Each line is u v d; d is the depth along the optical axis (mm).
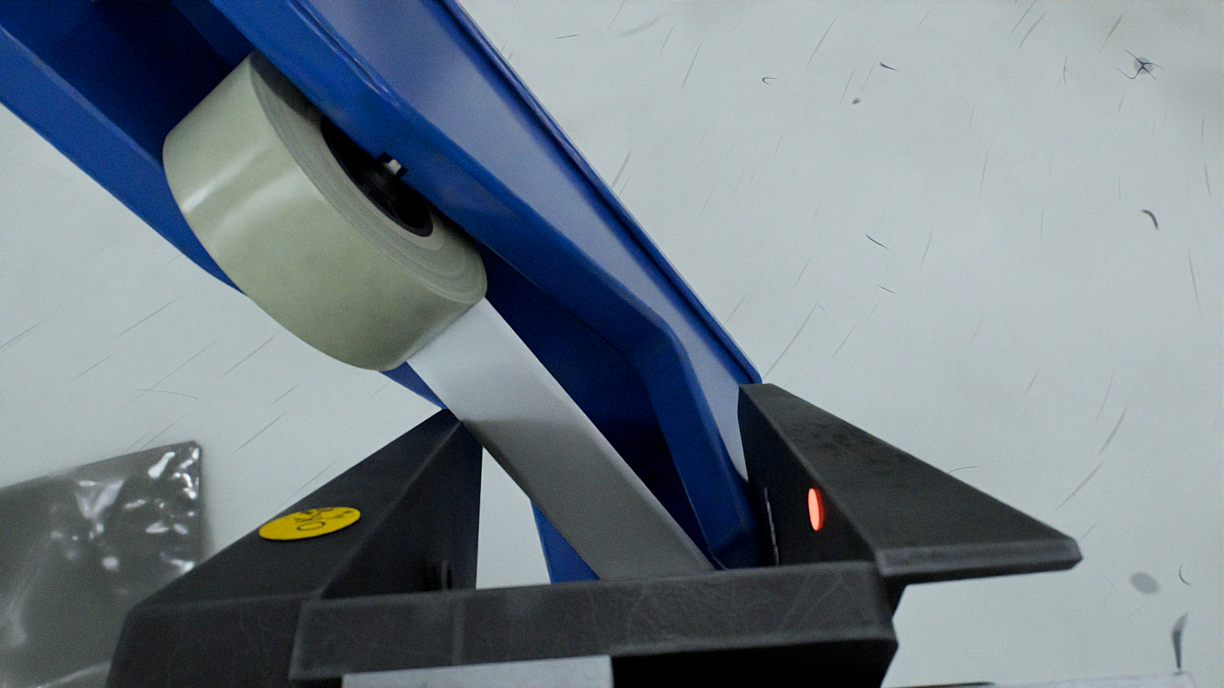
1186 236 339
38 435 319
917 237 344
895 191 355
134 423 320
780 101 380
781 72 388
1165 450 299
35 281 352
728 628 77
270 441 314
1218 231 340
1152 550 284
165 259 354
